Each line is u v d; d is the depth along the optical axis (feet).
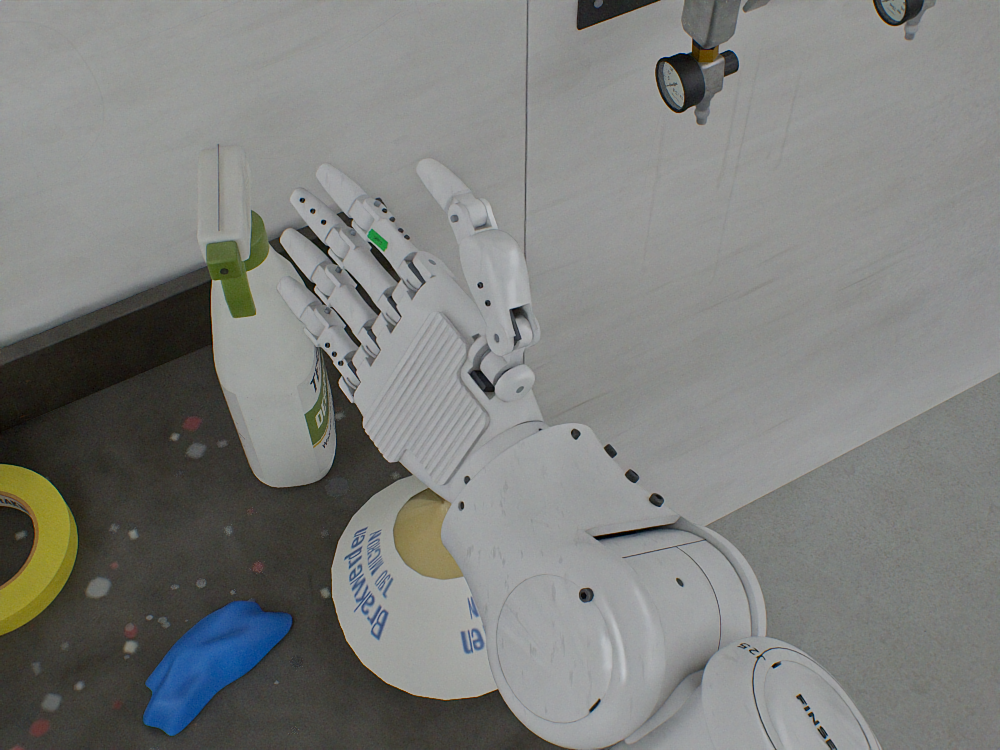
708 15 2.639
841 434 5.937
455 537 1.578
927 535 5.912
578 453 1.601
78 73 2.284
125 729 2.416
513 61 2.845
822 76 3.525
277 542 2.650
